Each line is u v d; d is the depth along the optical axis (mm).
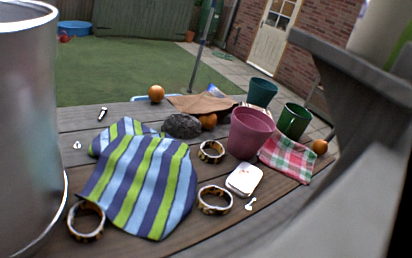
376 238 70
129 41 4182
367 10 214
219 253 314
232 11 5188
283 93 3919
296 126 651
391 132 159
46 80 192
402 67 146
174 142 488
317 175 563
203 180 449
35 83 170
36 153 194
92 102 2061
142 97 1905
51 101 217
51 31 175
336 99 204
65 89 2116
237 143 517
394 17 199
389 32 208
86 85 2304
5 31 118
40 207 216
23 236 200
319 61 214
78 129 467
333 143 2747
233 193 438
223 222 370
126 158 416
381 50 220
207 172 472
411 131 249
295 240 64
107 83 2471
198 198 385
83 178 363
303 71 3944
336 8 3188
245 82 3812
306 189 501
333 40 3360
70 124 472
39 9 224
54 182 245
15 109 151
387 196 97
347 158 196
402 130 151
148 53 3794
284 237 65
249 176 467
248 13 4802
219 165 502
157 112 622
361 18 224
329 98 211
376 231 73
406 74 144
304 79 3950
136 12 4088
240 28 5063
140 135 511
